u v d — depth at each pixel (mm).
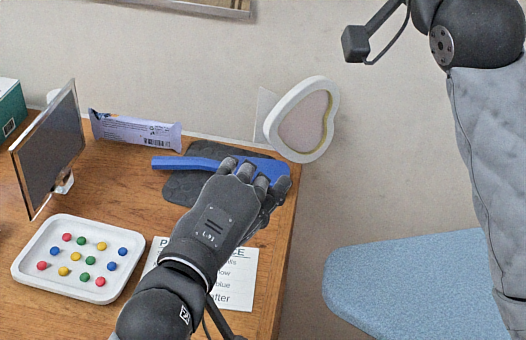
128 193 800
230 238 560
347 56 418
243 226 569
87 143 883
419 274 695
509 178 394
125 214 767
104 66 890
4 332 613
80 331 620
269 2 769
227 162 605
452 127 838
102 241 720
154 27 828
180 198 794
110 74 898
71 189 798
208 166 809
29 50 898
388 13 431
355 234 1018
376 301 658
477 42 382
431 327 635
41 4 840
